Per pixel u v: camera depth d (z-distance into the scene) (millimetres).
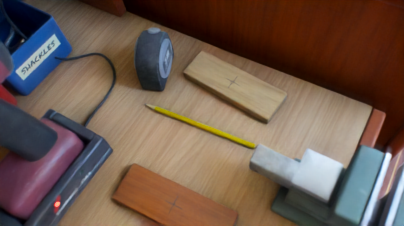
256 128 432
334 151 407
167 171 414
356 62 415
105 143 410
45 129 358
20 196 350
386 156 296
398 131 472
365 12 354
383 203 313
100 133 450
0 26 569
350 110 432
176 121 448
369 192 284
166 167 417
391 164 1284
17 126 319
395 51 373
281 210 365
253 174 402
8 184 356
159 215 375
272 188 392
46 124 390
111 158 430
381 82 420
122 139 443
